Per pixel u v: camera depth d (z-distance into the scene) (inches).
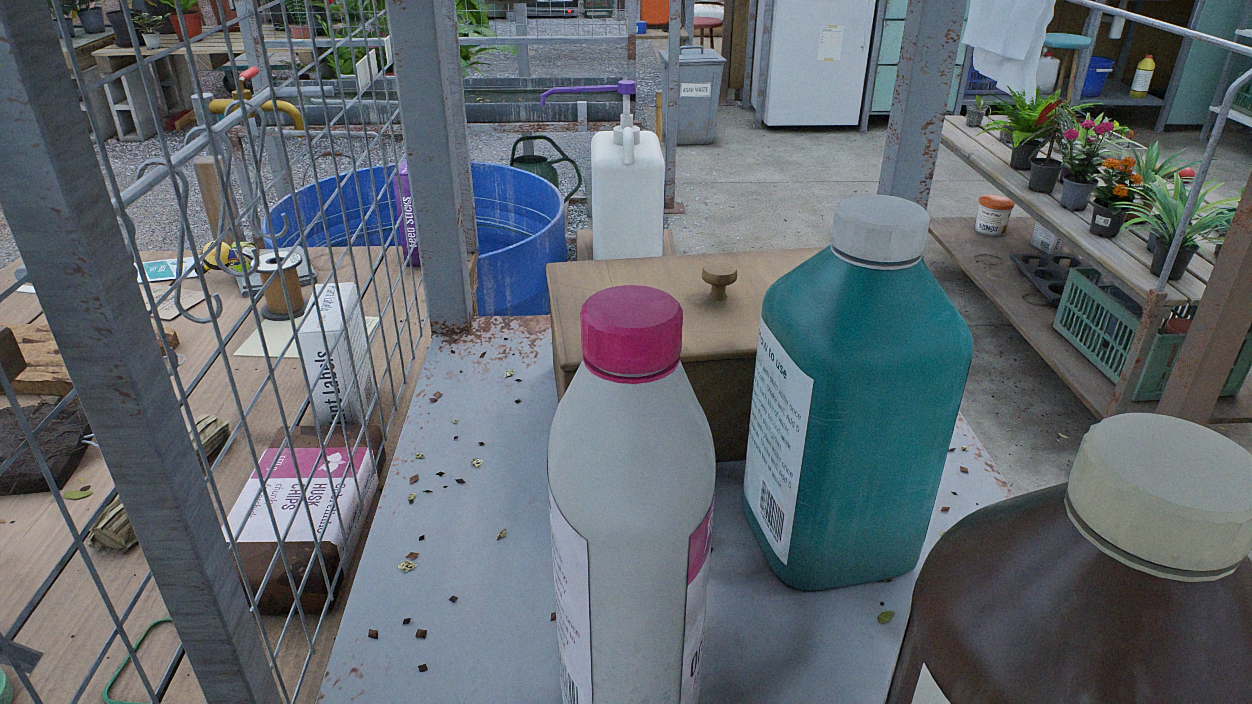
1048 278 107.45
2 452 30.84
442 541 18.69
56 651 24.02
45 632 24.61
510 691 15.31
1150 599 7.61
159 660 23.81
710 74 171.12
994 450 86.83
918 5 22.47
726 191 154.34
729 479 20.60
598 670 12.32
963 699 8.44
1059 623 7.94
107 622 24.98
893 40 177.80
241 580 24.35
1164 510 7.29
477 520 19.30
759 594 17.37
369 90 119.53
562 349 19.41
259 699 16.47
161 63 197.37
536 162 121.30
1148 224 84.32
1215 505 7.24
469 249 48.61
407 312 34.83
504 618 16.80
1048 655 7.91
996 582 8.58
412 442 21.86
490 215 72.64
